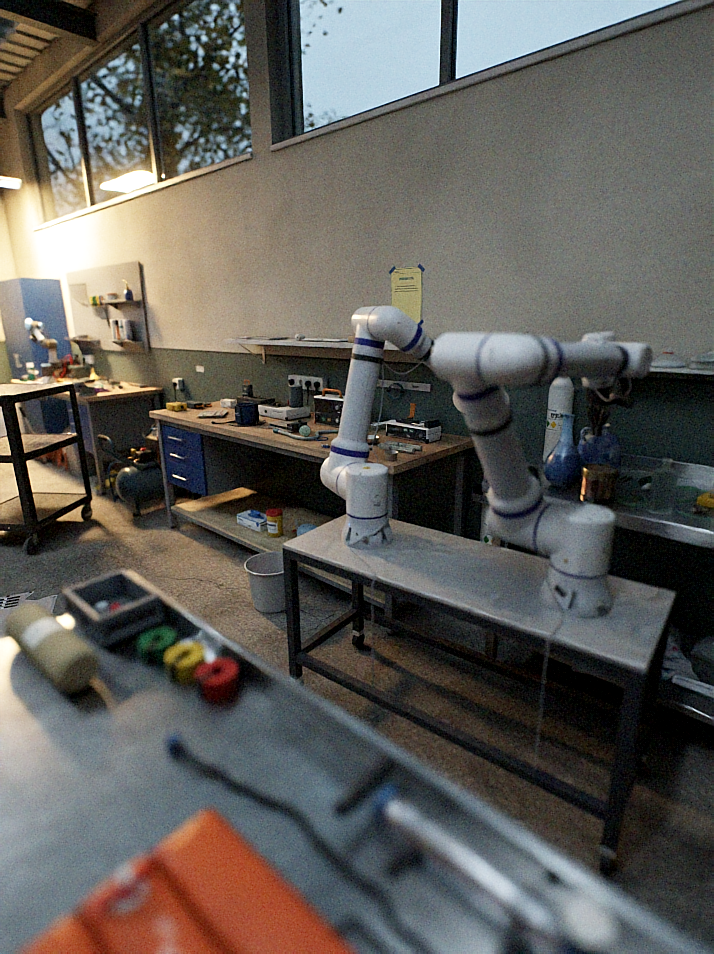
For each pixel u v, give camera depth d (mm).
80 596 1315
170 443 3726
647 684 1713
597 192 2165
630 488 2033
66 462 5503
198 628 1186
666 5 1948
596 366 1406
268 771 868
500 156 2397
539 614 1523
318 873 708
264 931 619
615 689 2218
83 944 613
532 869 679
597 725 2026
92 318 5615
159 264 4534
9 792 836
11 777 864
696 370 1924
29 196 6139
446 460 2683
